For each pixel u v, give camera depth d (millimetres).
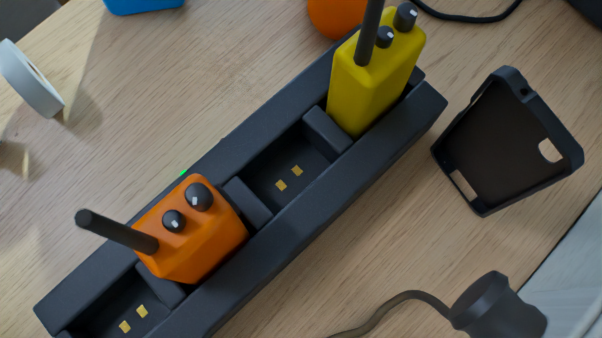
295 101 359
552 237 384
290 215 334
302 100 359
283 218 334
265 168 384
